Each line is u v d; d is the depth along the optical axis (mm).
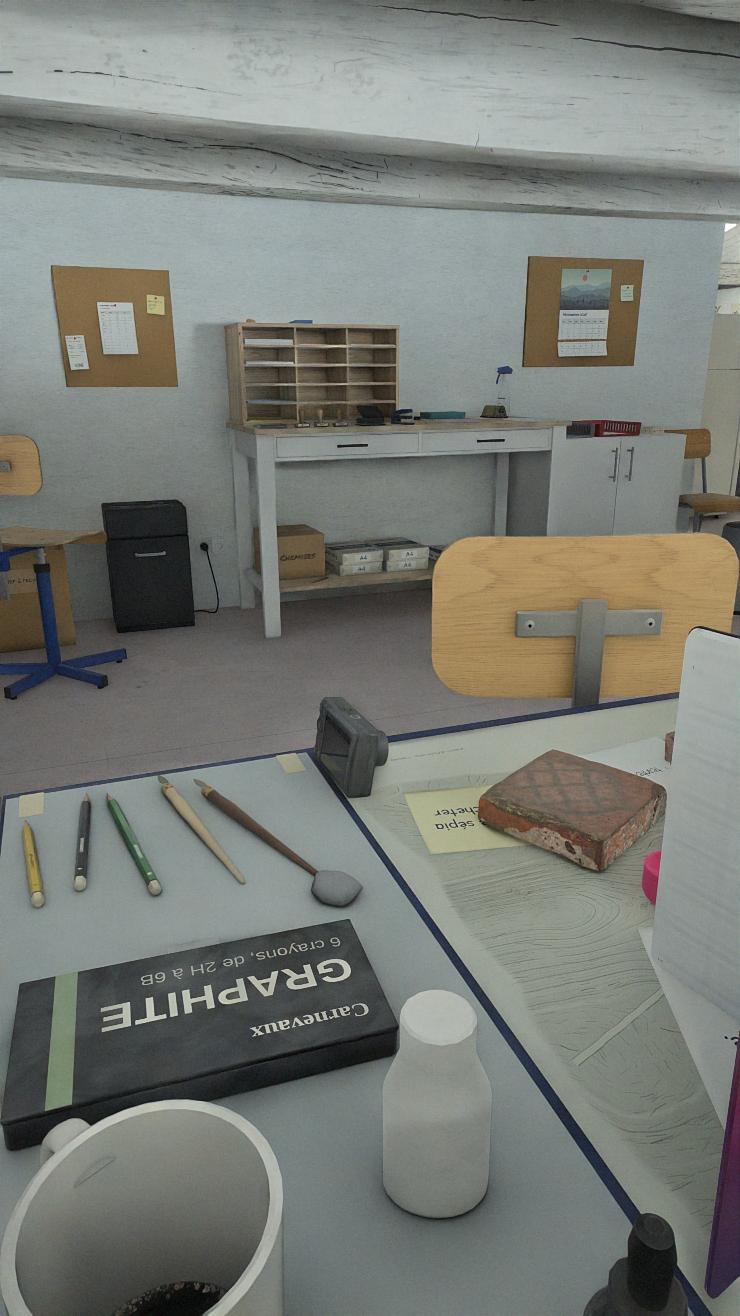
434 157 2928
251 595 4225
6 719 2880
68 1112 394
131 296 3697
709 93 3046
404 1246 349
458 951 524
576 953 522
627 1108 414
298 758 788
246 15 2496
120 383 3783
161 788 717
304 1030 434
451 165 3823
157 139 3404
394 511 4433
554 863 618
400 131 2732
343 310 4041
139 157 3401
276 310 3938
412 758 789
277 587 3704
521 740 826
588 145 2955
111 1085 403
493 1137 397
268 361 3979
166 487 4003
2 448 2821
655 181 4180
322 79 2610
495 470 4497
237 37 2504
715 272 4661
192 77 2496
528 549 961
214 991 462
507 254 4234
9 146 3251
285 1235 354
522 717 883
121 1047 425
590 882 595
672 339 4694
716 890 463
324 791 725
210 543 4143
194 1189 306
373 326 3794
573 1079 430
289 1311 326
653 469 4395
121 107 2460
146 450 3924
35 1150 394
